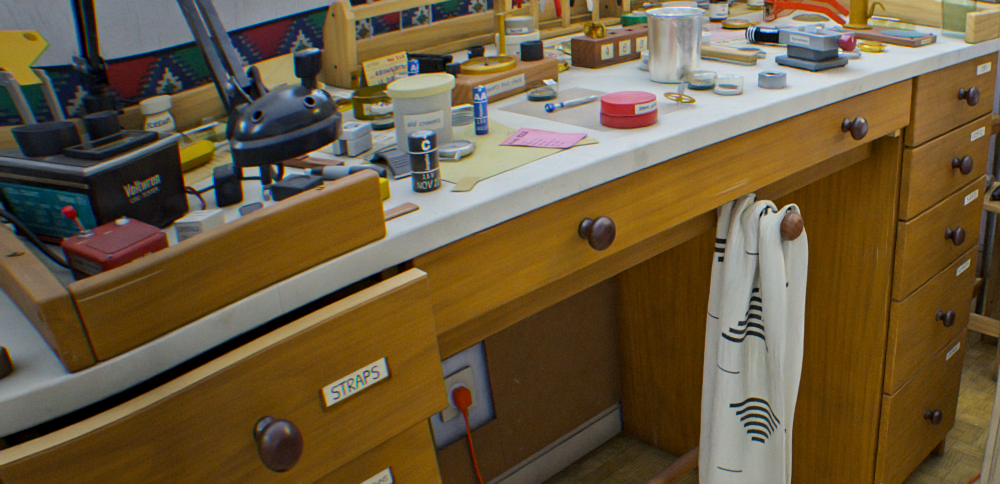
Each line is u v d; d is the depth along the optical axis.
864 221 1.435
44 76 0.572
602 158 0.791
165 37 0.871
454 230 0.664
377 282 0.638
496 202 0.695
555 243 0.777
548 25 1.434
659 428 1.897
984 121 1.581
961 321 1.750
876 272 1.456
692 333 1.737
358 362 0.572
